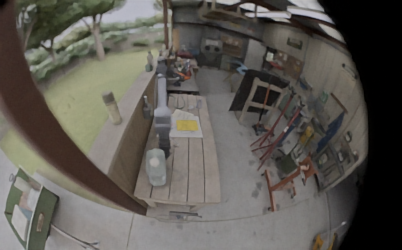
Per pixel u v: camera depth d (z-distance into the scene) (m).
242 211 1.246
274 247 0.703
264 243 0.823
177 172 0.846
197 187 0.762
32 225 0.539
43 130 0.185
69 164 0.277
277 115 2.566
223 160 1.812
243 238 0.987
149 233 1.203
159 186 0.785
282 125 2.280
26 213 0.629
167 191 0.760
